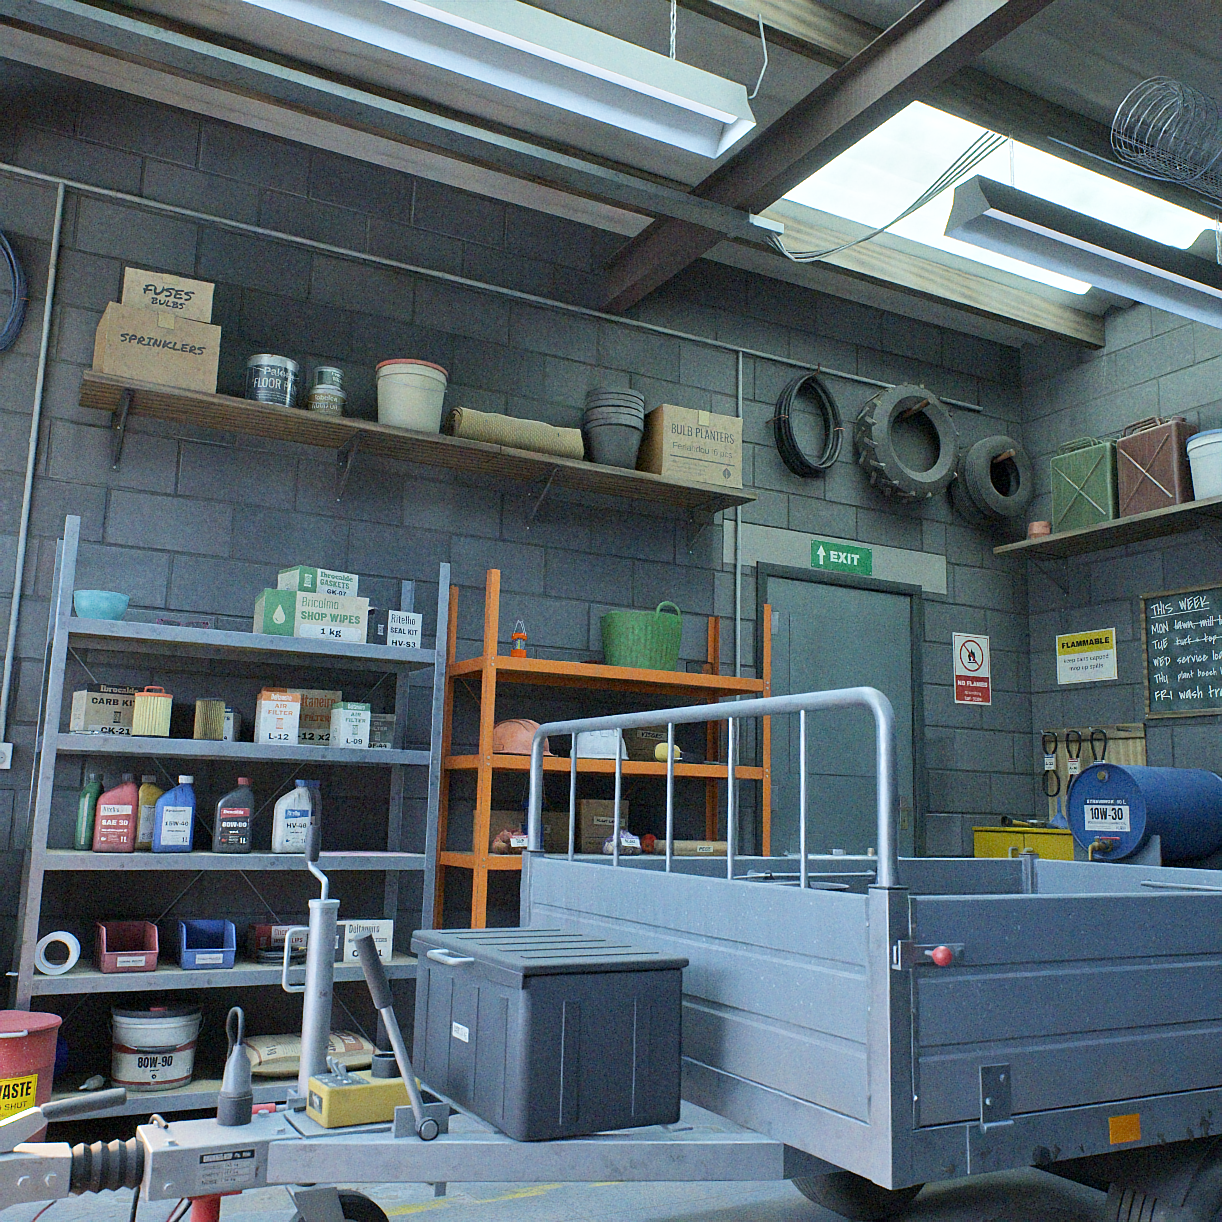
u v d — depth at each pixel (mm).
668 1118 1931
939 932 1753
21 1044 2970
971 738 5667
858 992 1755
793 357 5454
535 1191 3078
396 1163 1811
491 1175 1823
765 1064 1932
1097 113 4164
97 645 3832
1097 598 5608
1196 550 5175
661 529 4979
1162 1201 2051
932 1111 1702
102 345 3748
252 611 4120
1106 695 5508
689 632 4977
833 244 4945
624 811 4516
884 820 1747
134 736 3571
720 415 4840
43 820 3346
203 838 3942
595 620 4768
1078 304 5665
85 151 4057
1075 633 5694
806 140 3830
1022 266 5264
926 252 5200
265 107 4217
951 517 5801
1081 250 4136
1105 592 5571
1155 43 3781
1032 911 1849
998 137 3983
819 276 5400
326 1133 1832
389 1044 4145
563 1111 1843
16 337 3855
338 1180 1799
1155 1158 2076
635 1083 1908
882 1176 1665
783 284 5491
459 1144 1825
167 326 3824
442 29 3031
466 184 4741
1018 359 6189
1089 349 5800
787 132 3931
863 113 3522
